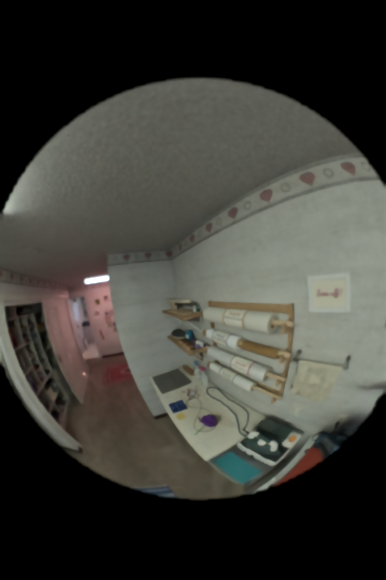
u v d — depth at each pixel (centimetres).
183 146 27.2
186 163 36.6
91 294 324.6
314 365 34.9
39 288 99.3
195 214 84.3
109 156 21.4
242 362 69.5
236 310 71.4
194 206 73.3
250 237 66.8
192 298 129.7
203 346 108.9
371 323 17.7
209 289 105.1
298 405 42.3
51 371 95.0
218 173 44.4
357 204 15.7
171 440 91.0
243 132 19.9
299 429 34.1
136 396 181.7
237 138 23.3
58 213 33.1
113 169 28.6
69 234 57.0
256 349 60.1
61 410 58.9
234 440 45.3
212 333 89.8
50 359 126.1
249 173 43.3
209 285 104.4
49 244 51.8
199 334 128.3
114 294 126.0
